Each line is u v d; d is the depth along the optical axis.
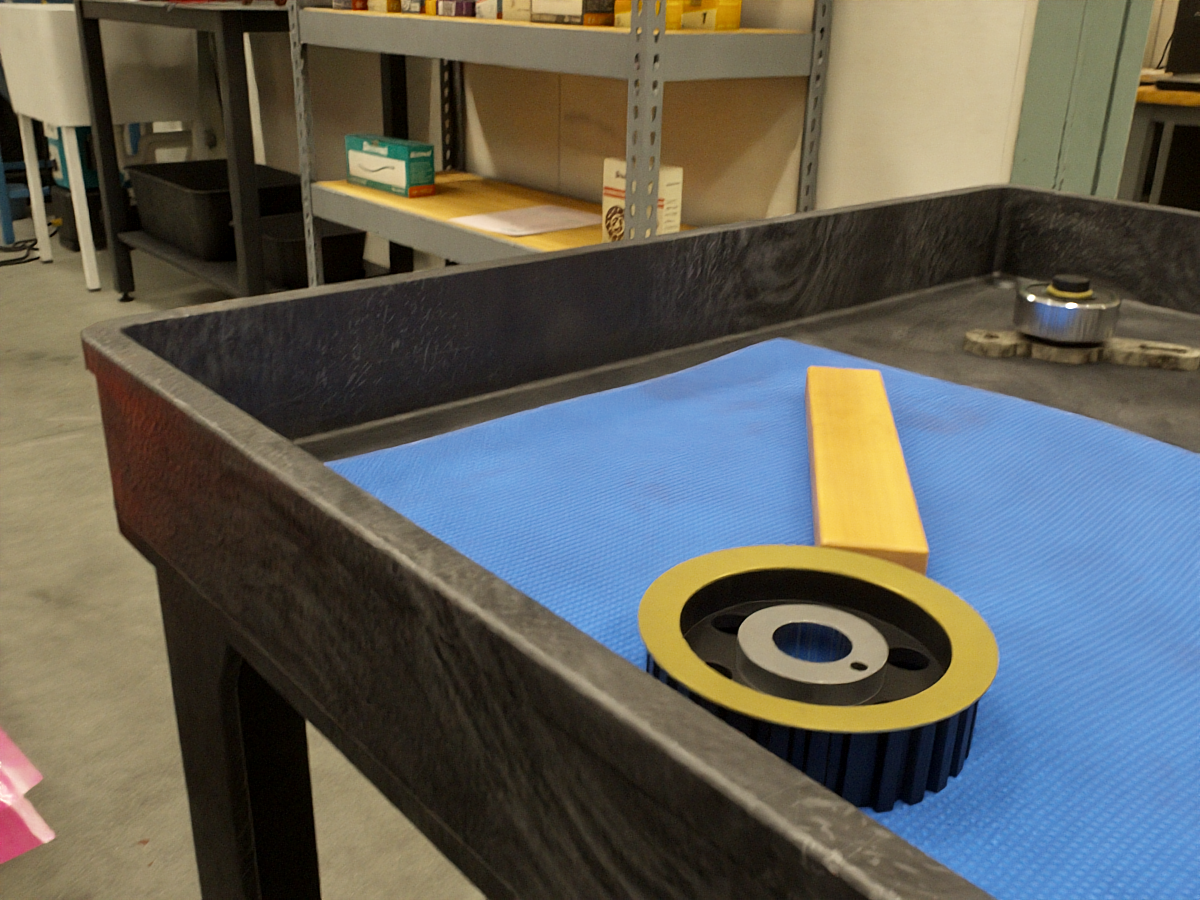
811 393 0.528
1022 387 0.600
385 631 0.289
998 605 0.381
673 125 2.325
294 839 0.560
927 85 1.866
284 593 0.335
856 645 0.314
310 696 0.338
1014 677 0.341
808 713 0.275
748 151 2.189
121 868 1.329
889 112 1.932
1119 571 0.406
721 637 0.331
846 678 0.298
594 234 2.205
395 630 0.284
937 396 0.576
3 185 4.246
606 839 0.232
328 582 0.309
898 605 0.336
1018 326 0.653
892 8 1.882
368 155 2.596
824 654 0.327
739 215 2.245
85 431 2.589
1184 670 0.347
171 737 1.560
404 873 1.333
